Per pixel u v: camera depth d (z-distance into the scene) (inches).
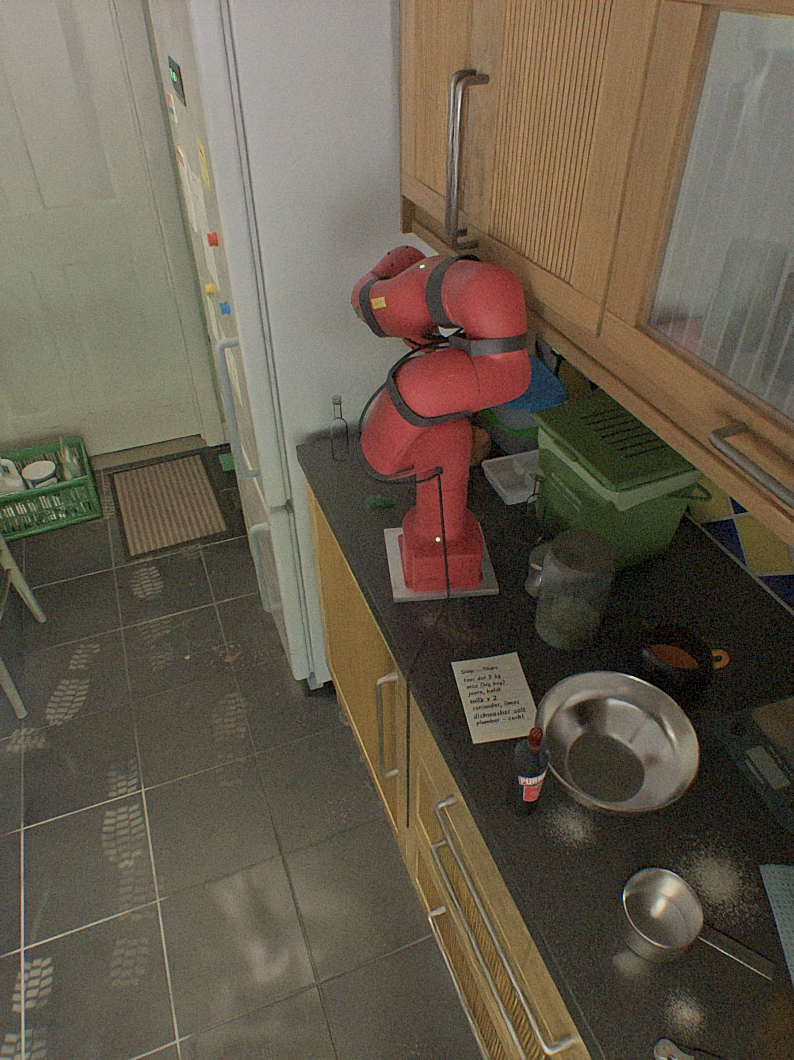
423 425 33.21
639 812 32.49
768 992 29.01
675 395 27.19
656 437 44.81
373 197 51.28
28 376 108.91
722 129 26.06
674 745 36.11
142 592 96.85
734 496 26.54
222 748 78.64
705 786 36.02
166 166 94.40
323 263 52.94
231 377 66.24
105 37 87.06
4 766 77.07
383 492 54.54
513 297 32.05
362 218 51.93
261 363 56.15
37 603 90.72
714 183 27.38
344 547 50.46
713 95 25.10
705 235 28.75
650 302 27.91
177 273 103.34
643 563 48.38
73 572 99.91
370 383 60.82
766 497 25.35
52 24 84.54
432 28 38.30
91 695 84.11
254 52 43.22
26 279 100.78
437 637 43.65
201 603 95.21
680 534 50.58
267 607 74.29
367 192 50.91
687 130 24.00
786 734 37.21
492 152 34.10
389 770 58.81
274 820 72.36
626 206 27.13
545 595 45.46
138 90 88.10
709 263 29.71
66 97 89.46
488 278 31.70
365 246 53.30
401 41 41.83
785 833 34.10
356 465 57.22
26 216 95.75
